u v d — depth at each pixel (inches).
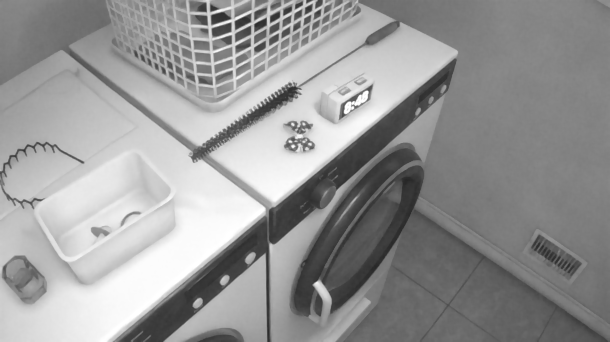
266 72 42.98
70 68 44.21
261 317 45.76
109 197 33.21
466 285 92.26
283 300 47.91
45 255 30.79
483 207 90.92
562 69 65.41
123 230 28.45
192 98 40.83
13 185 34.34
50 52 52.09
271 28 46.66
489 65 73.89
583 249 79.16
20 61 49.31
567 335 85.24
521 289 91.95
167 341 33.83
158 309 30.22
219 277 34.40
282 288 45.92
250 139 38.90
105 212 33.30
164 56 39.86
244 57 44.31
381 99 43.02
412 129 50.87
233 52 37.96
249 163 37.24
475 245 97.05
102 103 40.79
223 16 49.79
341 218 44.99
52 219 30.37
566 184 75.28
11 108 40.09
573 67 63.96
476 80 77.12
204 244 32.34
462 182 91.26
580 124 67.95
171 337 33.99
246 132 39.39
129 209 33.61
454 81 80.22
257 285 40.99
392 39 49.55
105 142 37.79
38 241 31.45
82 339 27.22
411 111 47.04
